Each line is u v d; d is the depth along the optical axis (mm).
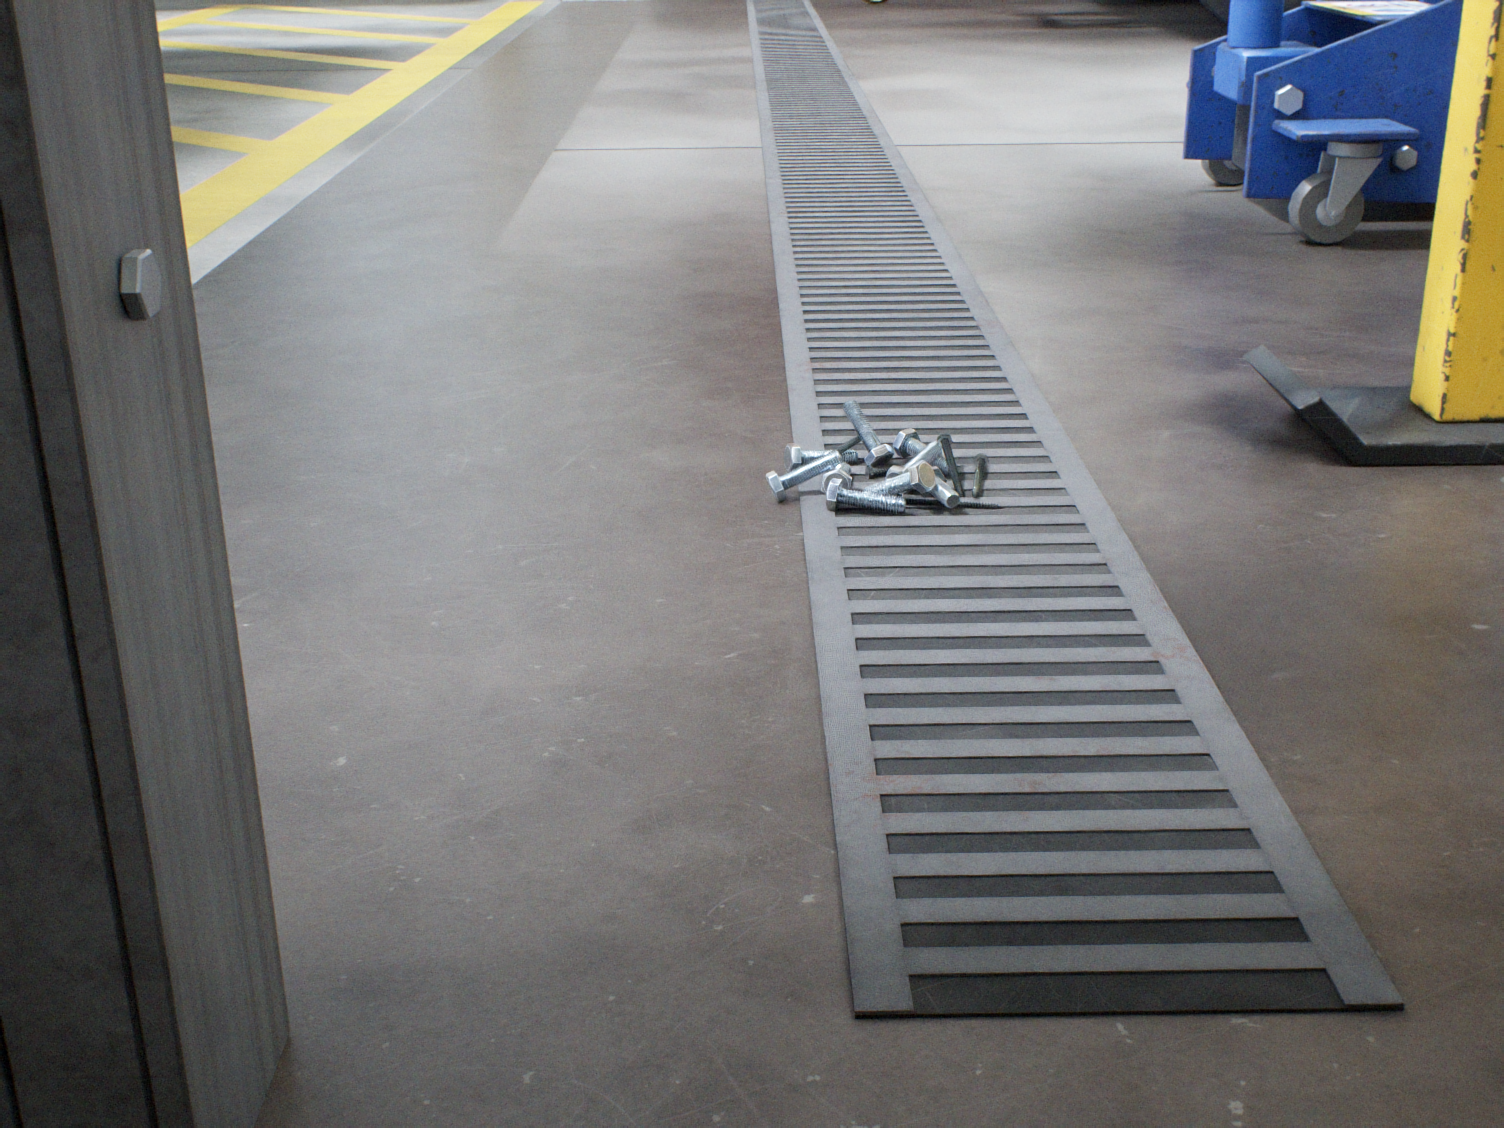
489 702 614
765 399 962
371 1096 417
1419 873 503
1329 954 462
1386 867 506
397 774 566
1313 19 1498
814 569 721
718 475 842
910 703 607
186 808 360
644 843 524
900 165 1701
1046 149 1803
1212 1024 439
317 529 779
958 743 577
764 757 574
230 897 390
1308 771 561
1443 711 599
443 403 962
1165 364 1020
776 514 790
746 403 955
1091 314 1136
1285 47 1401
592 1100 414
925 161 1738
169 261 354
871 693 613
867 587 703
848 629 664
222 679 386
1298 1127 403
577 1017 444
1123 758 568
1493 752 571
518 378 1008
